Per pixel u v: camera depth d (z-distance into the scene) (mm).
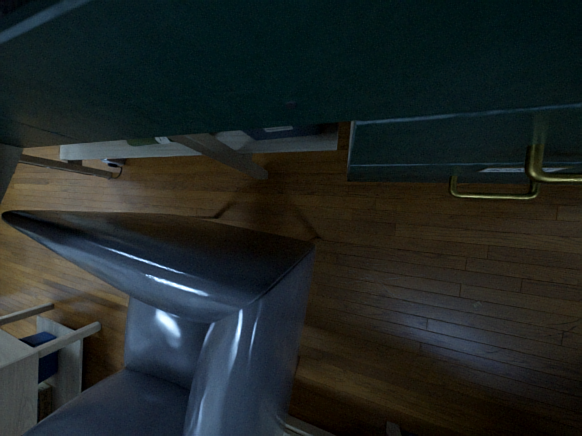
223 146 611
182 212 1174
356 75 110
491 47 87
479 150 207
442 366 749
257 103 146
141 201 1291
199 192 1129
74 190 1543
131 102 158
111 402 519
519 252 672
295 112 154
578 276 625
